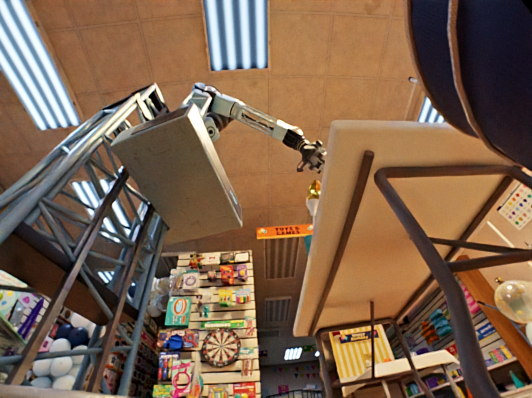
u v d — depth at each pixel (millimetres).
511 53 164
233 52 2139
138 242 548
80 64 2105
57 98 2222
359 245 697
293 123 2751
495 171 511
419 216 636
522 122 192
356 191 534
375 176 489
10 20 1756
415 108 2679
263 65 2240
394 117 2752
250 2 1867
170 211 656
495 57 177
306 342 7806
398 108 2676
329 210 592
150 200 625
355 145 476
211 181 601
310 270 767
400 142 476
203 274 2774
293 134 1090
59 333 2295
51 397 90
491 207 604
